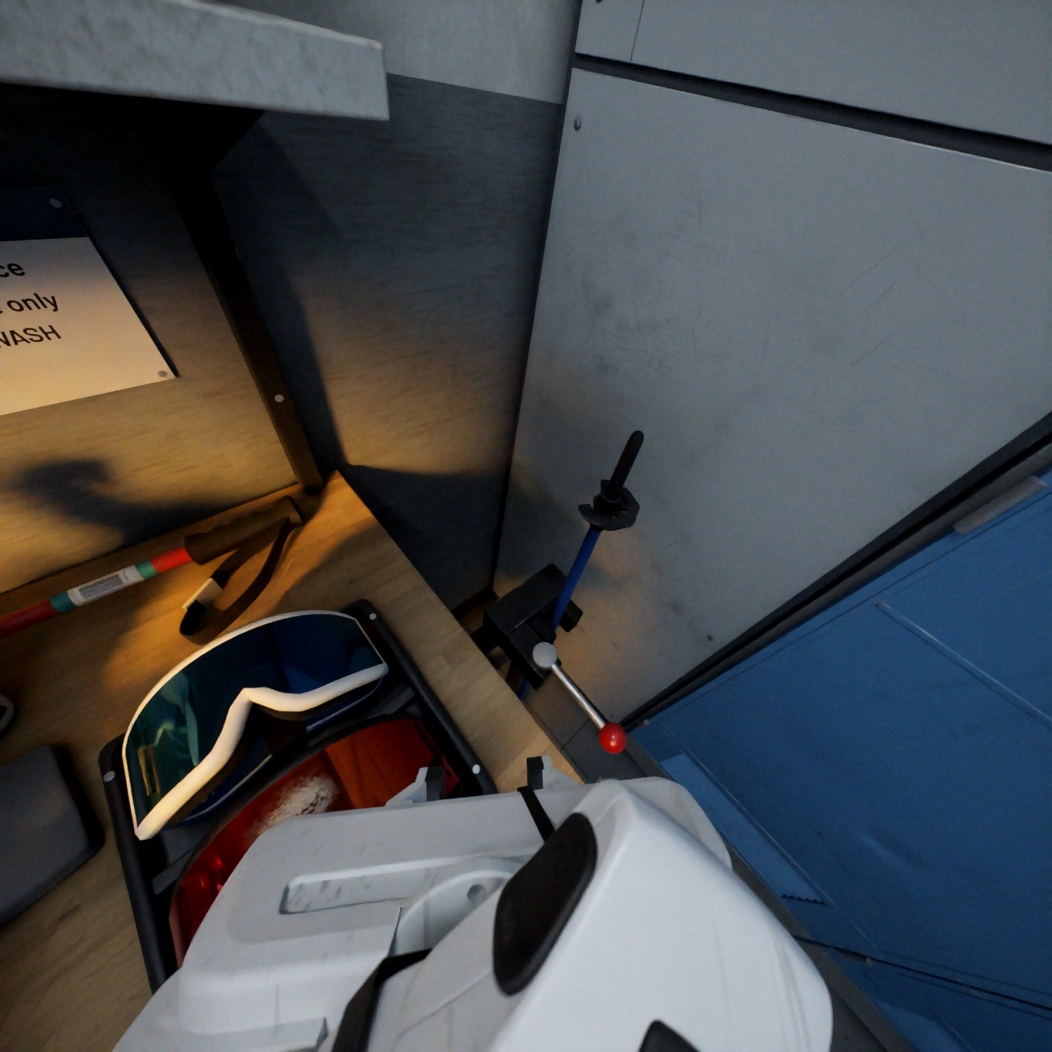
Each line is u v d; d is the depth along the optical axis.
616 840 0.081
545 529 0.877
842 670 0.474
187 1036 0.110
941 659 0.390
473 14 0.359
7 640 0.361
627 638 0.828
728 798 0.776
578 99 0.428
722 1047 0.074
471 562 1.115
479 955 0.083
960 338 0.302
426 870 0.150
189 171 0.269
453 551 0.999
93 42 0.098
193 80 0.112
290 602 0.424
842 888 0.646
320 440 0.535
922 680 0.412
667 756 0.881
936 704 0.412
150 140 0.267
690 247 0.412
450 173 0.431
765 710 0.597
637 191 0.425
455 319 0.557
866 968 0.693
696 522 0.563
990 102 0.249
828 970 0.782
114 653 0.367
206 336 0.379
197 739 0.249
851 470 0.393
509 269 0.564
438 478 0.765
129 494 0.421
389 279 0.460
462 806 0.181
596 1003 0.070
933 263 0.295
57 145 0.260
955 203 0.276
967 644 0.368
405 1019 0.078
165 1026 0.113
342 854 0.156
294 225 0.370
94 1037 0.234
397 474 0.680
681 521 0.582
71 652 0.362
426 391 0.605
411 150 0.394
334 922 0.127
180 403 0.399
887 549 0.407
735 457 0.477
